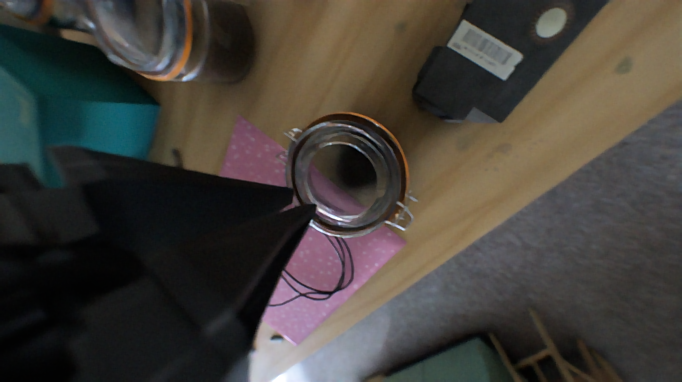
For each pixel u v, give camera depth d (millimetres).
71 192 70
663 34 140
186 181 76
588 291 1064
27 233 54
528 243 1066
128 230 69
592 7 100
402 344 1583
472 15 113
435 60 125
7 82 193
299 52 210
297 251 307
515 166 191
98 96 233
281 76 224
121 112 254
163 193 71
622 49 147
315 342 376
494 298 1229
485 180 202
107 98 239
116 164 66
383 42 187
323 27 196
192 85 260
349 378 1941
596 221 948
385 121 210
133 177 64
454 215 223
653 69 146
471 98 126
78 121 228
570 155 177
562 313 1143
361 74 201
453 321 1372
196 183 78
